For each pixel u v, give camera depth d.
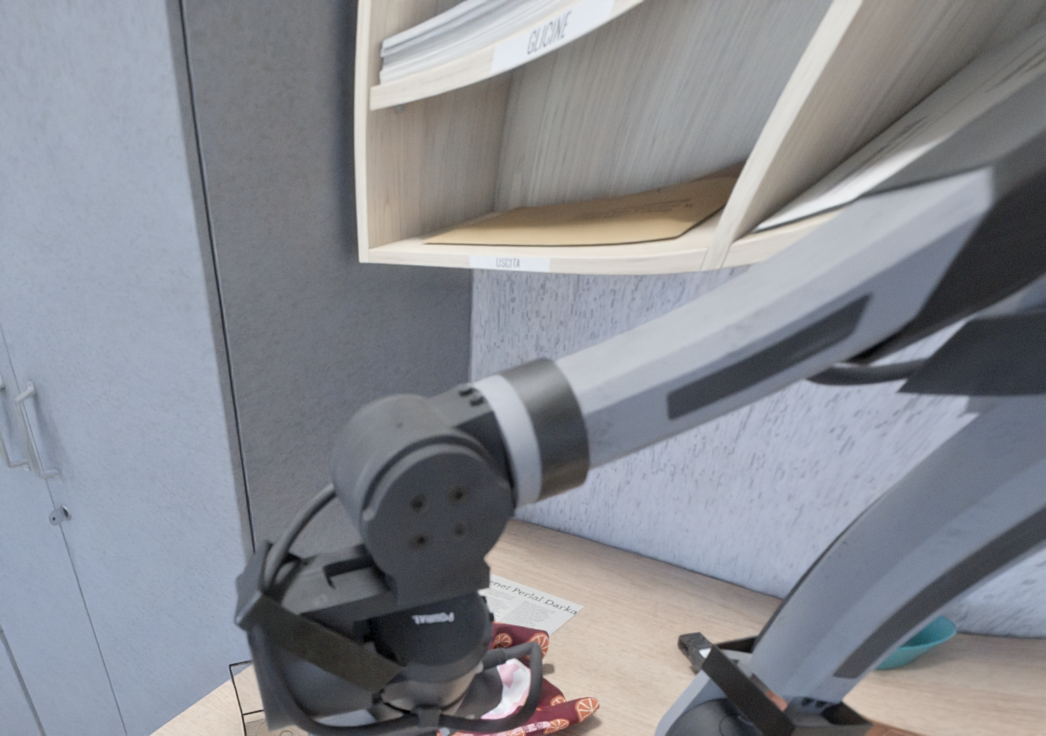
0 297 0.860
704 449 0.792
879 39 0.497
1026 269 0.275
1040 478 0.334
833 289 0.265
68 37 0.588
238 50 0.559
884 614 0.366
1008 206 0.262
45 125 0.651
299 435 0.778
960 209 0.262
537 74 0.722
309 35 0.597
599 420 0.281
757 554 0.810
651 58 0.675
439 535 0.294
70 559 1.117
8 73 0.655
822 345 0.274
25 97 0.653
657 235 0.559
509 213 0.701
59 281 0.762
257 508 0.779
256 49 0.569
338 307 0.739
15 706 1.785
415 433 0.281
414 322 0.829
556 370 0.281
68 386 0.862
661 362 0.274
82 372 0.825
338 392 0.792
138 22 0.536
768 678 0.414
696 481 0.817
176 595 0.945
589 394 0.279
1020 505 0.338
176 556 0.894
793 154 0.500
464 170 0.736
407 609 0.353
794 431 0.726
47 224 0.723
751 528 0.800
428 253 0.650
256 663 0.337
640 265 0.539
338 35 0.615
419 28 0.583
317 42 0.603
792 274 0.274
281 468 0.779
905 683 0.683
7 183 0.733
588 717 0.707
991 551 0.349
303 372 0.744
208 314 0.641
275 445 0.760
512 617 0.841
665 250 0.533
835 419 0.704
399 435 0.285
